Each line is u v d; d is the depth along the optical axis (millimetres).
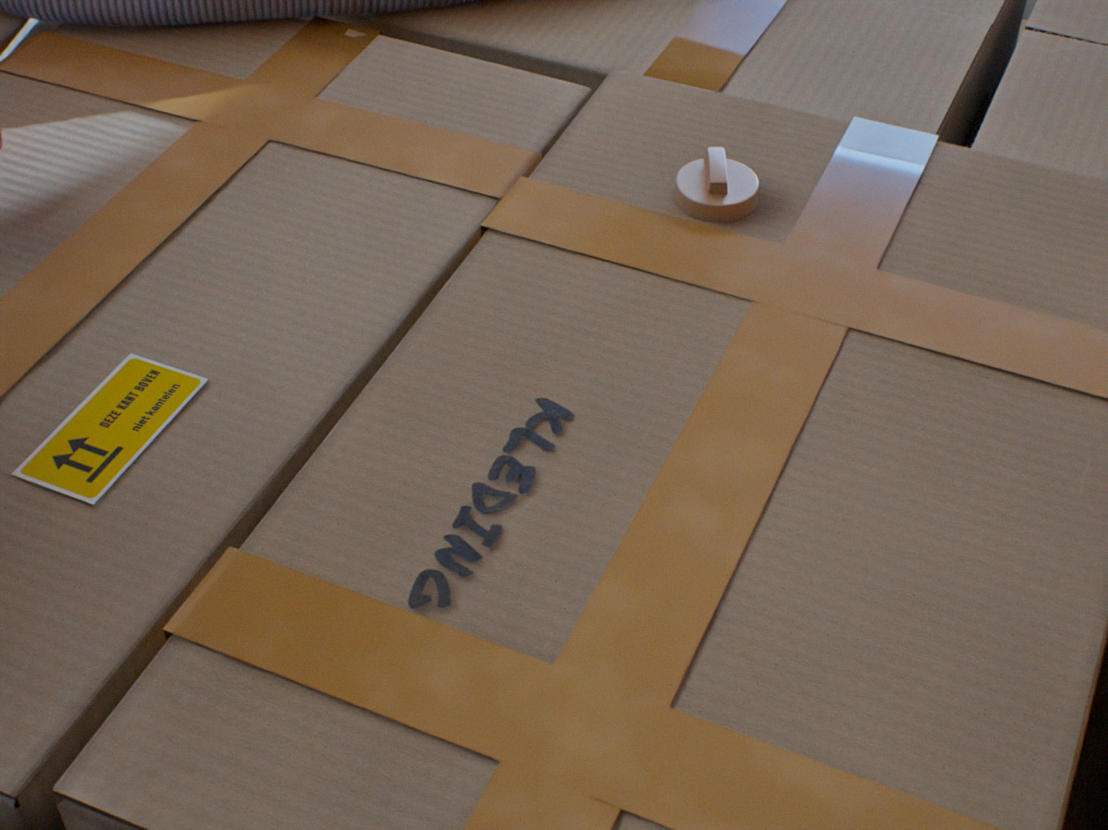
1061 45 984
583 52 983
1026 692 603
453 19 1014
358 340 779
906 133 877
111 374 760
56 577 668
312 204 861
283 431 732
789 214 825
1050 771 578
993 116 927
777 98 943
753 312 766
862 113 930
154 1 975
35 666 635
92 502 698
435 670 611
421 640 622
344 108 927
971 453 697
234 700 604
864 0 1026
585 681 607
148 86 946
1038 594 639
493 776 576
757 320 762
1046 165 891
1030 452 698
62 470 713
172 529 688
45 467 714
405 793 573
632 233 812
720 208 814
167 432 732
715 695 603
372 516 673
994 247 804
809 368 736
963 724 593
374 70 958
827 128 884
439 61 965
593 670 611
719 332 757
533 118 920
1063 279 785
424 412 719
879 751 584
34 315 792
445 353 748
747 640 622
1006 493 680
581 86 946
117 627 649
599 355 745
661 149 869
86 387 756
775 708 599
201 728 594
